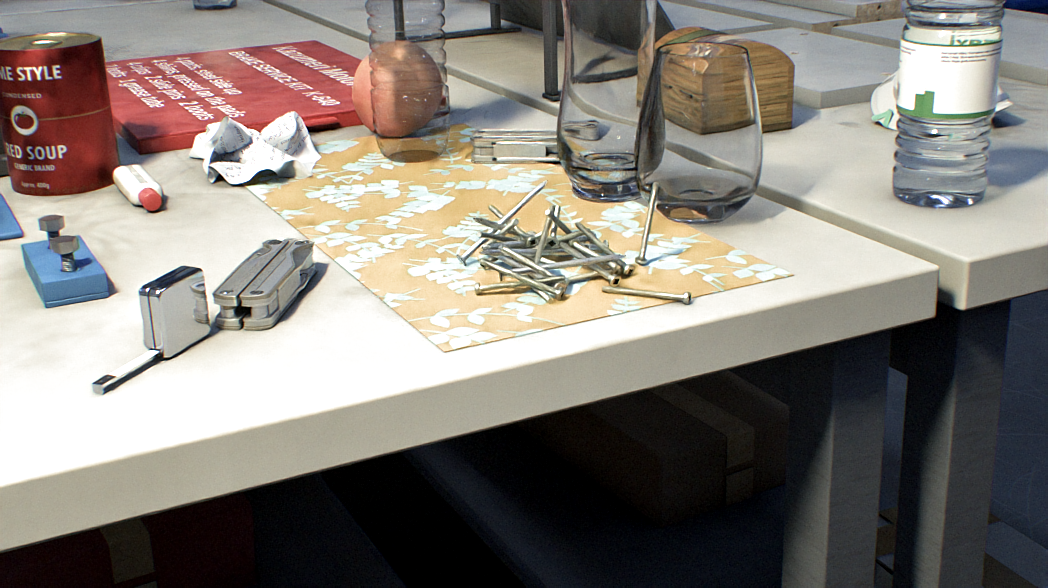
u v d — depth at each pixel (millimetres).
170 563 1615
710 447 1792
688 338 725
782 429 1856
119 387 663
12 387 668
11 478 577
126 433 614
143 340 722
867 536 867
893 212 900
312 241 811
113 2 2015
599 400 710
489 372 672
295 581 1696
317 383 661
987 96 880
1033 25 1485
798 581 886
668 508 1789
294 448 634
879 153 1048
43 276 778
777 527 1786
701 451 1785
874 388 828
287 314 752
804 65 1313
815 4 1639
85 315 760
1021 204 908
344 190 990
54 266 794
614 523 1808
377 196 972
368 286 790
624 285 778
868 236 883
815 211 928
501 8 1652
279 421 626
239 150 1059
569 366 694
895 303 789
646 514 1818
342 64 1399
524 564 1717
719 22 1578
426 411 661
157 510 611
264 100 1236
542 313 740
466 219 912
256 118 1165
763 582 1663
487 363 678
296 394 649
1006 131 1101
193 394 653
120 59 1548
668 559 1719
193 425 620
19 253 872
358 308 758
